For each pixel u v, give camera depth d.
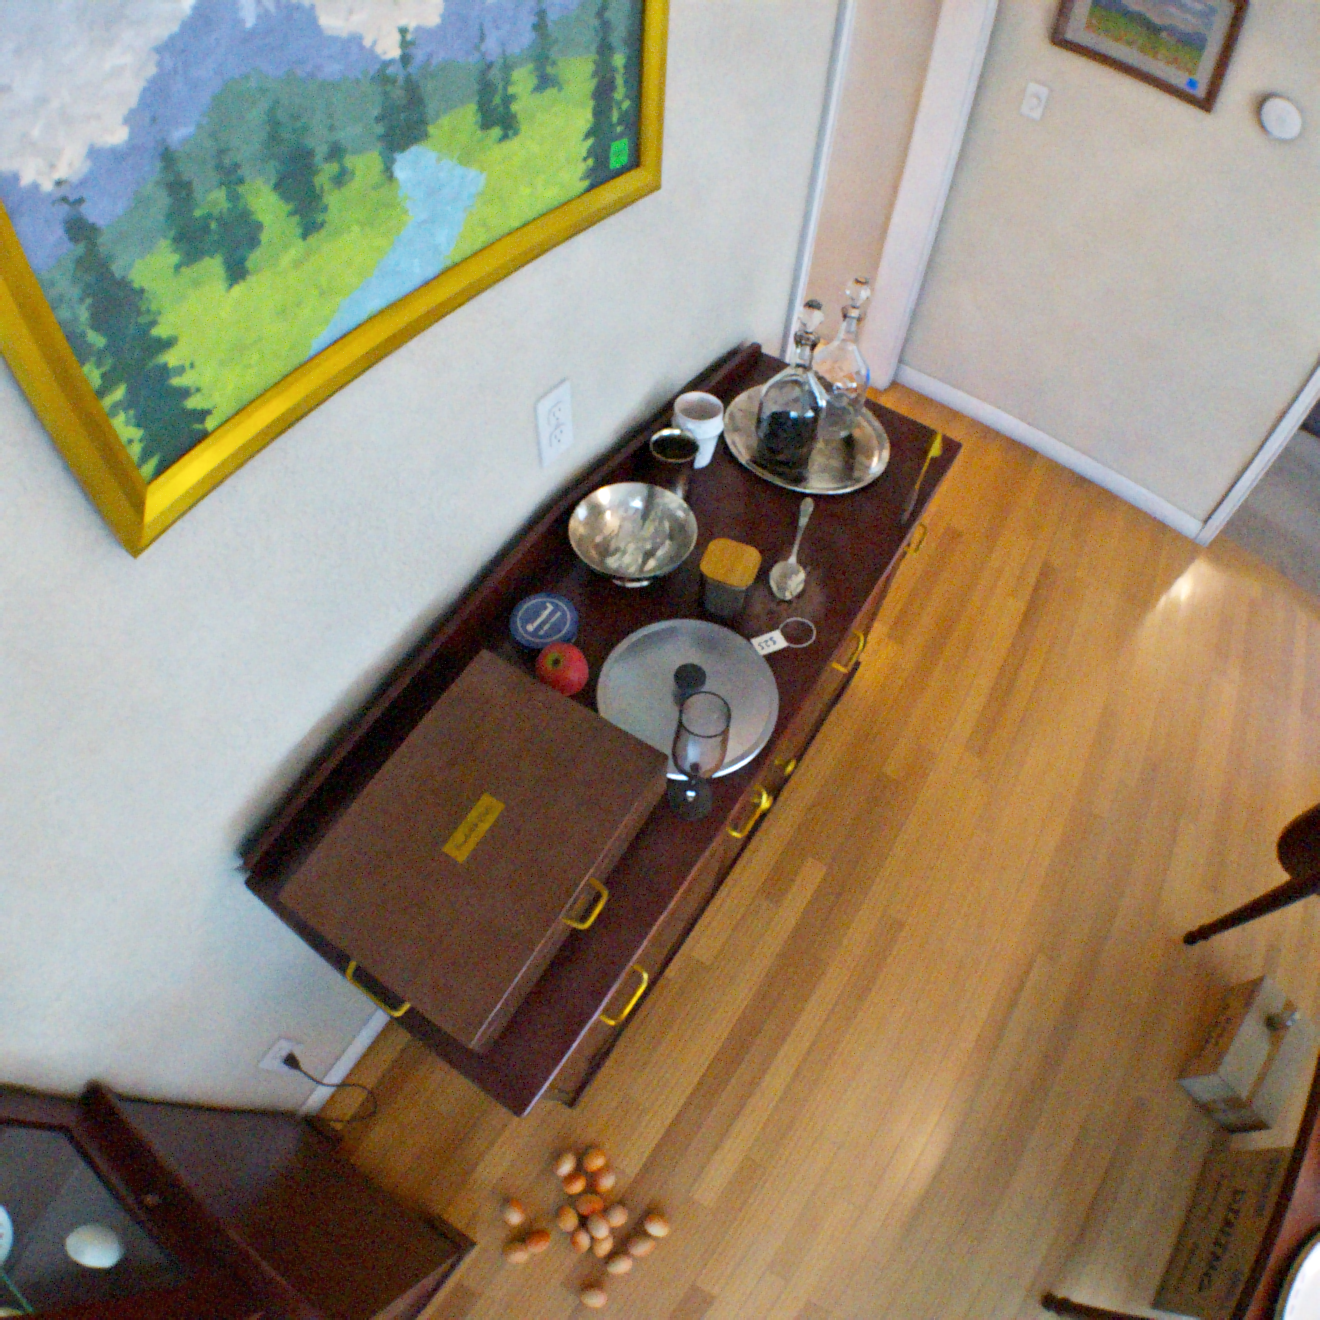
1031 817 1.868
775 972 1.653
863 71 1.968
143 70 0.311
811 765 1.923
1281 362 1.808
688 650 1.016
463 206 0.626
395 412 0.730
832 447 1.277
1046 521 2.433
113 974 0.721
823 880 1.769
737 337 1.367
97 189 0.339
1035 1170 1.419
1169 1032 1.573
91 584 0.511
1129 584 2.312
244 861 0.827
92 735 0.576
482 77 0.543
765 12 0.823
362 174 0.513
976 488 2.491
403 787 0.823
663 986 1.629
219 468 0.545
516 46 0.548
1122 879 1.783
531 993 0.807
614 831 0.810
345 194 0.512
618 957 0.833
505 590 1.046
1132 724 2.028
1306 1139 0.793
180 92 0.343
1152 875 1.789
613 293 0.946
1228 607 2.296
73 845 0.602
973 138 1.918
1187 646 2.192
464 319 0.740
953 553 2.324
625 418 1.168
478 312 0.752
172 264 0.422
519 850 0.794
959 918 1.727
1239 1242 1.101
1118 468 2.472
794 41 0.924
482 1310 1.249
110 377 0.428
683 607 1.085
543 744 0.859
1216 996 1.615
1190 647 2.191
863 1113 1.494
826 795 1.882
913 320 2.551
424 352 0.718
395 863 0.778
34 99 0.261
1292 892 1.314
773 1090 1.518
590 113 0.683
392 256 0.593
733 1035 1.578
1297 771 1.967
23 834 0.540
